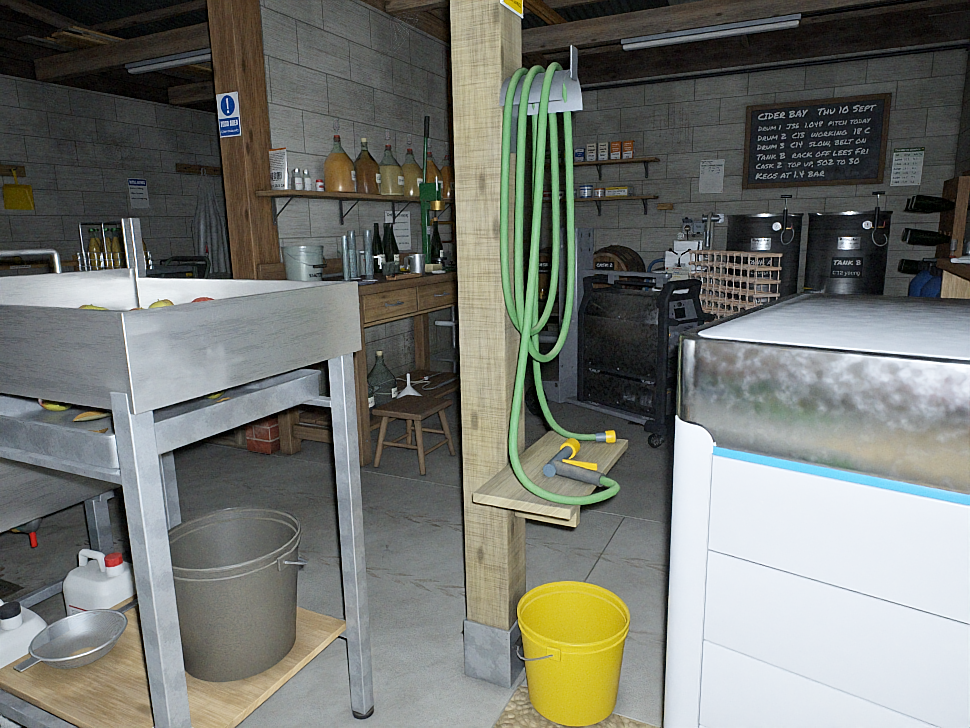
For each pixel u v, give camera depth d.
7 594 2.174
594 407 3.792
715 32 4.558
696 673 0.990
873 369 0.775
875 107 5.362
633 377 3.537
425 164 4.059
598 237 6.580
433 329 4.947
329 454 3.471
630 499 2.821
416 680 1.717
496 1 1.370
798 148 5.657
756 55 5.680
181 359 1.018
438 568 2.281
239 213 3.273
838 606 0.845
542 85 1.342
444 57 4.822
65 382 1.023
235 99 3.146
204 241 7.322
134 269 1.692
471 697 1.651
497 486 1.440
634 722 1.557
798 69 5.563
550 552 2.377
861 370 0.784
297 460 3.390
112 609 1.525
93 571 1.821
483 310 1.517
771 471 0.870
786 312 1.135
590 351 3.777
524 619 1.664
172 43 4.961
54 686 1.353
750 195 5.904
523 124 1.348
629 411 3.593
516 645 1.645
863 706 0.846
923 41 5.160
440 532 2.552
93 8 5.911
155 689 1.069
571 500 1.323
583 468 1.449
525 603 1.673
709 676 0.977
